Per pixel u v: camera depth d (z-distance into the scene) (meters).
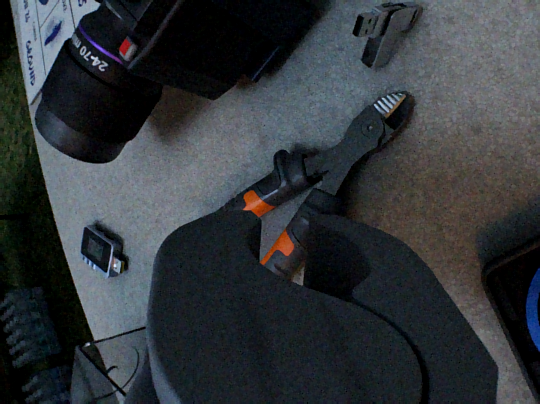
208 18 0.189
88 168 0.373
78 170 0.384
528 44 0.170
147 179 0.322
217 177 0.280
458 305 0.190
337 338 0.066
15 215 1.911
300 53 0.245
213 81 0.231
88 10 0.383
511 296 0.170
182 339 0.063
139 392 0.064
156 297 0.075
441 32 0.196
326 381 0.055
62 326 1.775
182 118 0.301
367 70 0.221
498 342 0.177
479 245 0.186
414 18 0.200
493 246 0.182
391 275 0.089
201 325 0.067
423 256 0.202
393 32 0.192
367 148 0.208
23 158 2.044
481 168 0.186
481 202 0.186
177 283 0.081
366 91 0.221
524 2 0.170
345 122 0.228
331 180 0.218
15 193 2.101
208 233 0.110
